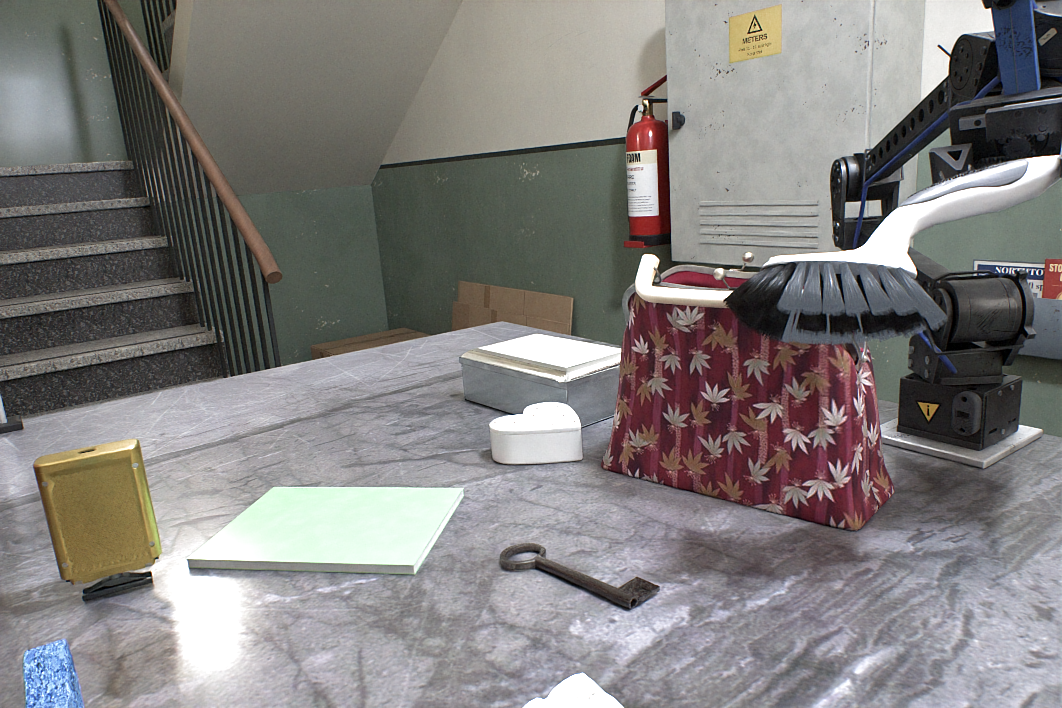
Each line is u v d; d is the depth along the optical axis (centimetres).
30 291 308.8
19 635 64.2
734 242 208.6
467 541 74.6
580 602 62.7
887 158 102.1
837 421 71.0
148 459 105.0
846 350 71.4
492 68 321.6
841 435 71.0
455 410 116.3
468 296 370.3
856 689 50.3
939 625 56.2
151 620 64.9
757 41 190.4
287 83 336.0
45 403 269.5
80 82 458.6
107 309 300.7
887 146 106.1
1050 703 47.7
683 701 50.4
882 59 171.0
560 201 302.2
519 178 321.6
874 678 51.2
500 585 66.2
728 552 68.8
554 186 303.4
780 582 63.4
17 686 57.4
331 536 75.6
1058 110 61.2
